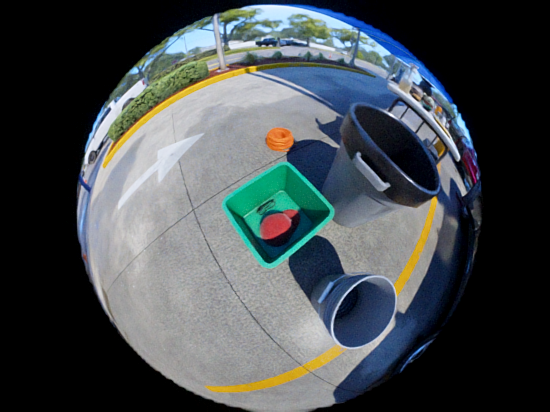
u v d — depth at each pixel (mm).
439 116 342
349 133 363
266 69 2203
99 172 1139
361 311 469
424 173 371
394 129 456
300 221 806
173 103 1660
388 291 359
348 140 379
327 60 3507
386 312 327
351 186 492
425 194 242
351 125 343
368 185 397
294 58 2948
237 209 708
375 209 469
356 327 389
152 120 1477
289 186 786
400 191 292
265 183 704
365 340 277
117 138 1321
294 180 701
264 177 658
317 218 725
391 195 327
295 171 654
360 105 398
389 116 422
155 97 1486
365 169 321
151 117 1536
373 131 535
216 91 1629
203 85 1799
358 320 429
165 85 1419
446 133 219
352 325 418
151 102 1501
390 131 481
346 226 774
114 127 1021
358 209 542
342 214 673
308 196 678
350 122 345
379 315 351
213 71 2274
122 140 1262
